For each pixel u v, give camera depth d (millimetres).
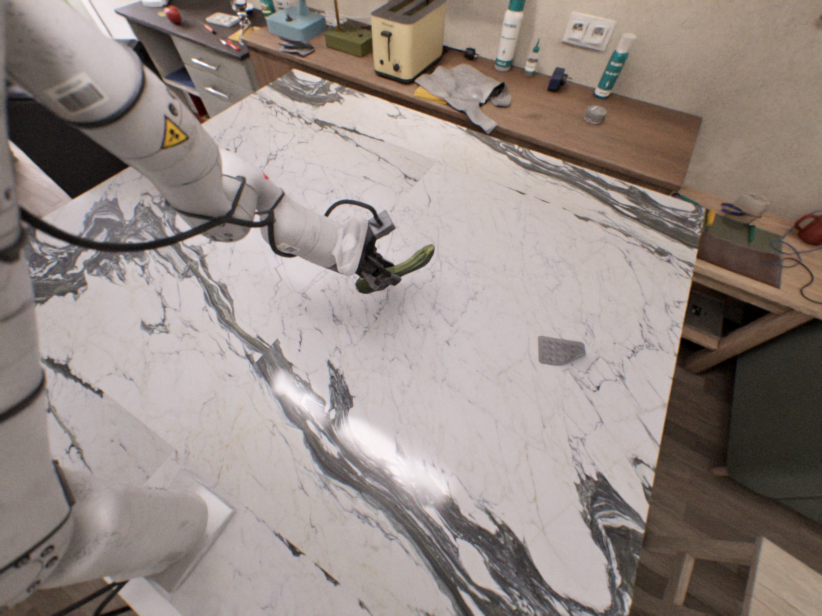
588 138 1116
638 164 1047
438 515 542
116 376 655
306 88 1236
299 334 708
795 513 1261
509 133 1147
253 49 1489
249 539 522
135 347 687
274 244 448
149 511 403
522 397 645
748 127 1163
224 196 351
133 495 392
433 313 741
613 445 602
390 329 718
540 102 1231
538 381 662
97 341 693
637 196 953
